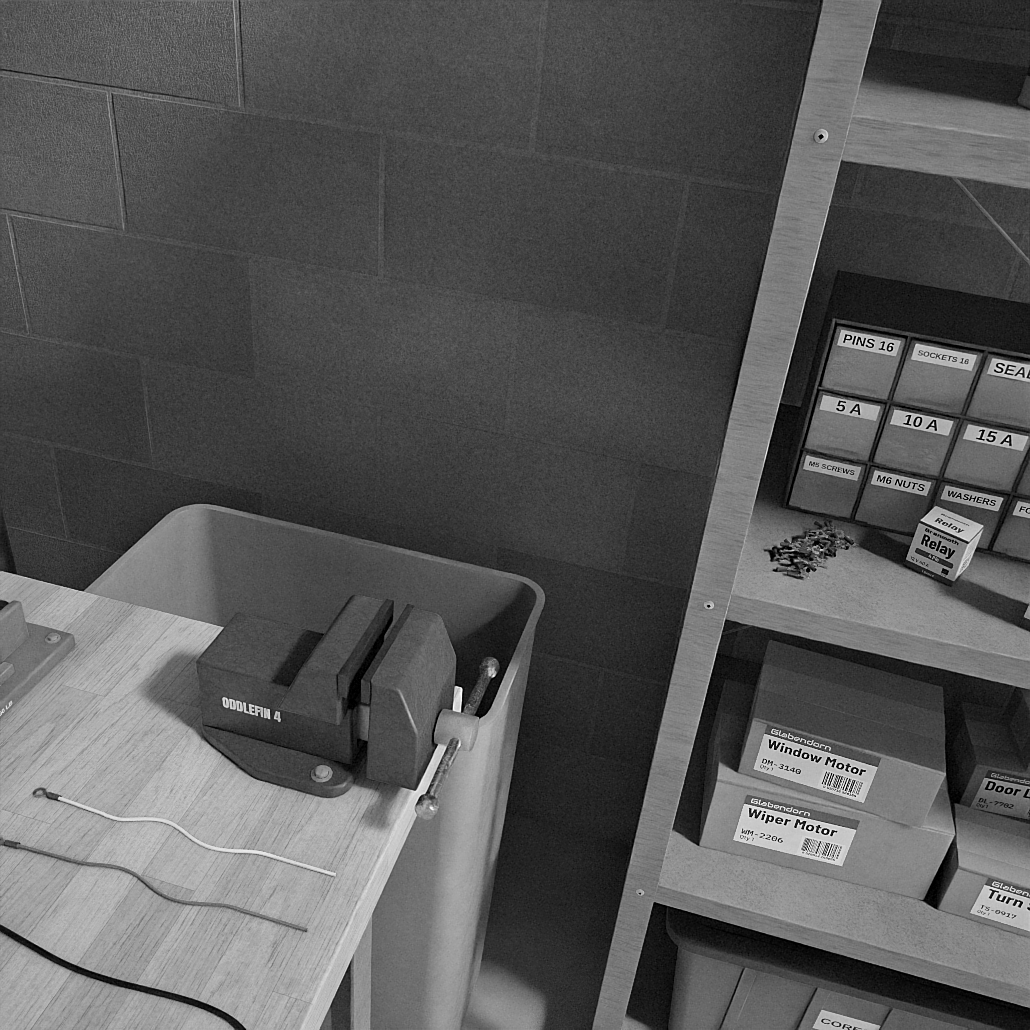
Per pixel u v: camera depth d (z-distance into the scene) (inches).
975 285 48.28
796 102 43.53
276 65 51.74
